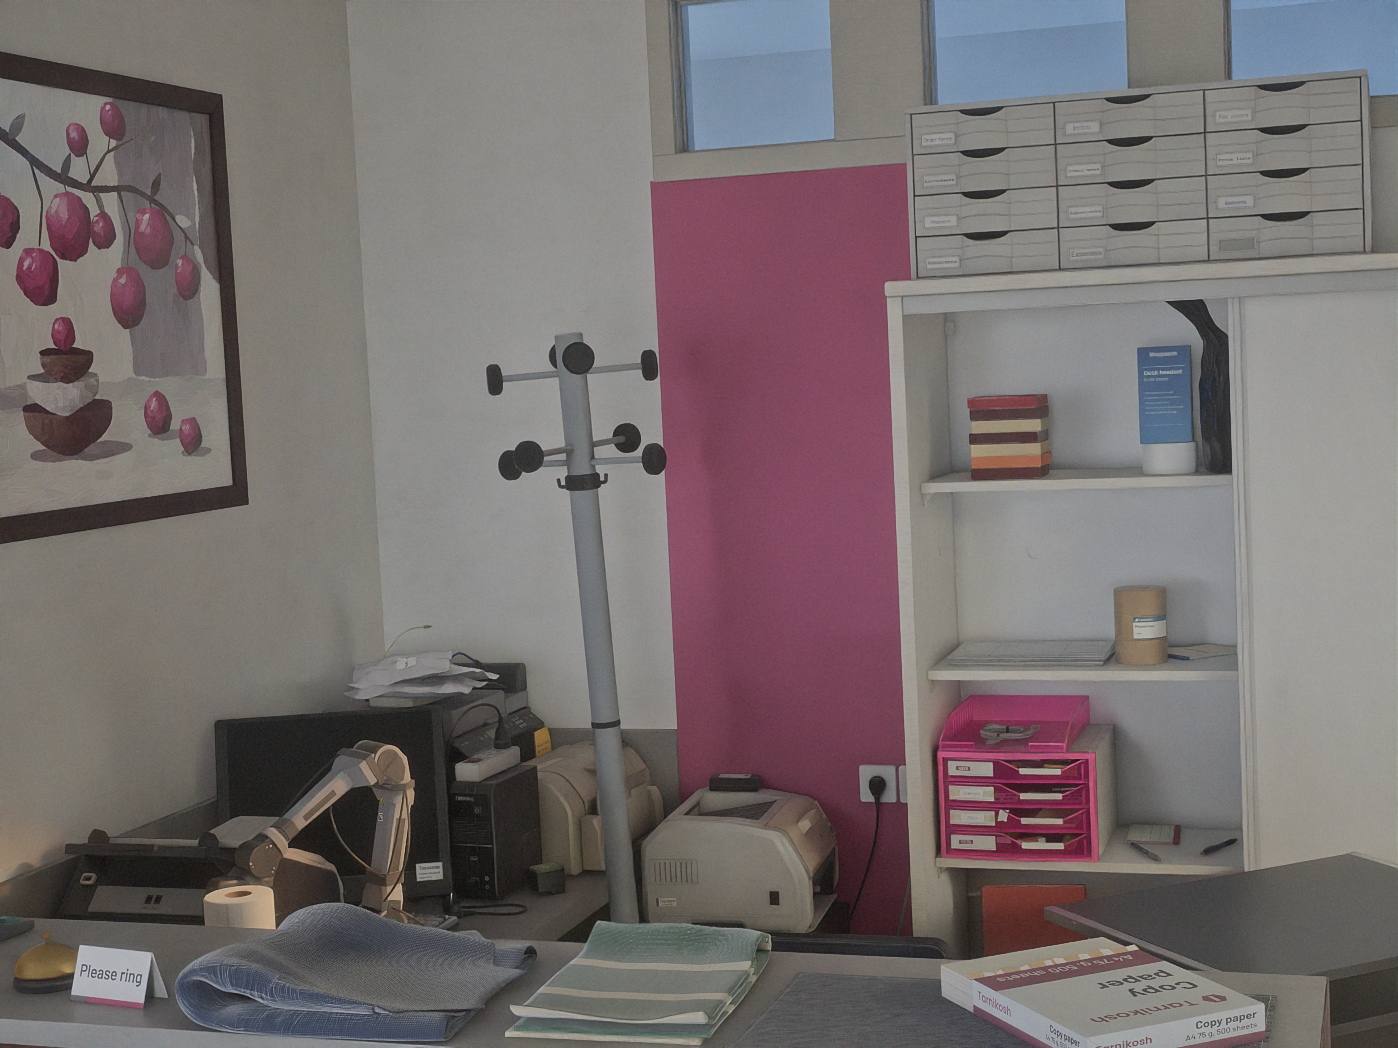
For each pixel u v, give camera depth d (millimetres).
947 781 4356
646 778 4705
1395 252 3821
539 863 4423
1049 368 4460
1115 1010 2133
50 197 3791
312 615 4702
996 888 4376
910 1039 2193
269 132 4567
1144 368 4147
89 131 3908
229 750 4218
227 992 2377
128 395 4011
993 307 4070
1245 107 3917
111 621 3969
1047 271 4055
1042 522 4494
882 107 4529
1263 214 3994
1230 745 4413
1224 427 4053
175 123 4186
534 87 4788
